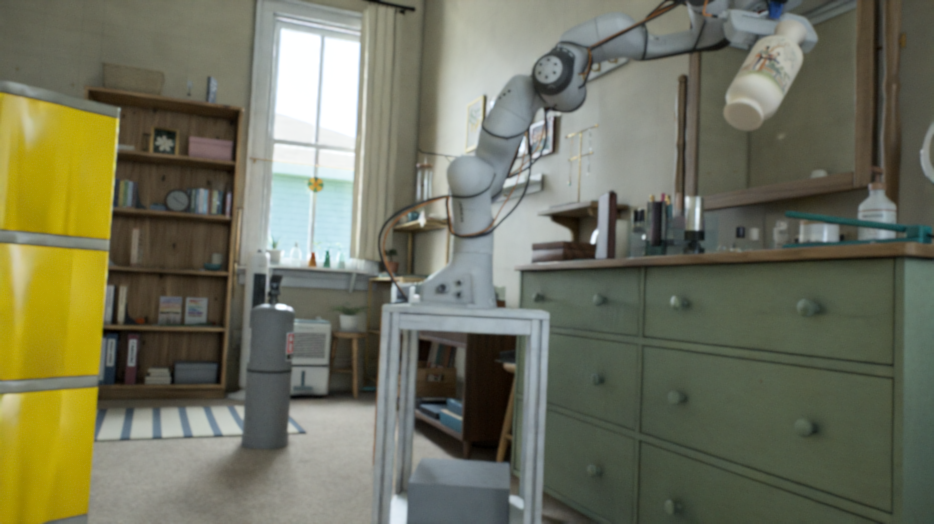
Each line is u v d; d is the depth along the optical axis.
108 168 1.883
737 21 1.481
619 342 1.839
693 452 1.549
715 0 1.588
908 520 1.104
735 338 1.456
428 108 4.975
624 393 1.802
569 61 1.675
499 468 1.839
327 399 4.476
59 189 1.782
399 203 5.089
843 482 1.202
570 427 2.034
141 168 4.418
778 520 1.324
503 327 1.609
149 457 2.780
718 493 1.472
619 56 1.723
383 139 4.871
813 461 1.260
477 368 2.927
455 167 1.714
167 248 4.458
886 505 1.127
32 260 1.731
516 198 3.550
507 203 3.646
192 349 4.492
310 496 2.357
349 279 4.905
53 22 4.292
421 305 1.745
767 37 1.400
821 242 1.379
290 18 4.840
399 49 4.993
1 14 4.189
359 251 4.792
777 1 1.488
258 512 2.163
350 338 4.916
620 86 2.748
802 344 1.299
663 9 1.722
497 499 1.646
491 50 3.978
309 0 4.895
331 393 4.746
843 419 1.210
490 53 3.989
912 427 1.115
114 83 4.146
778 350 1.350
